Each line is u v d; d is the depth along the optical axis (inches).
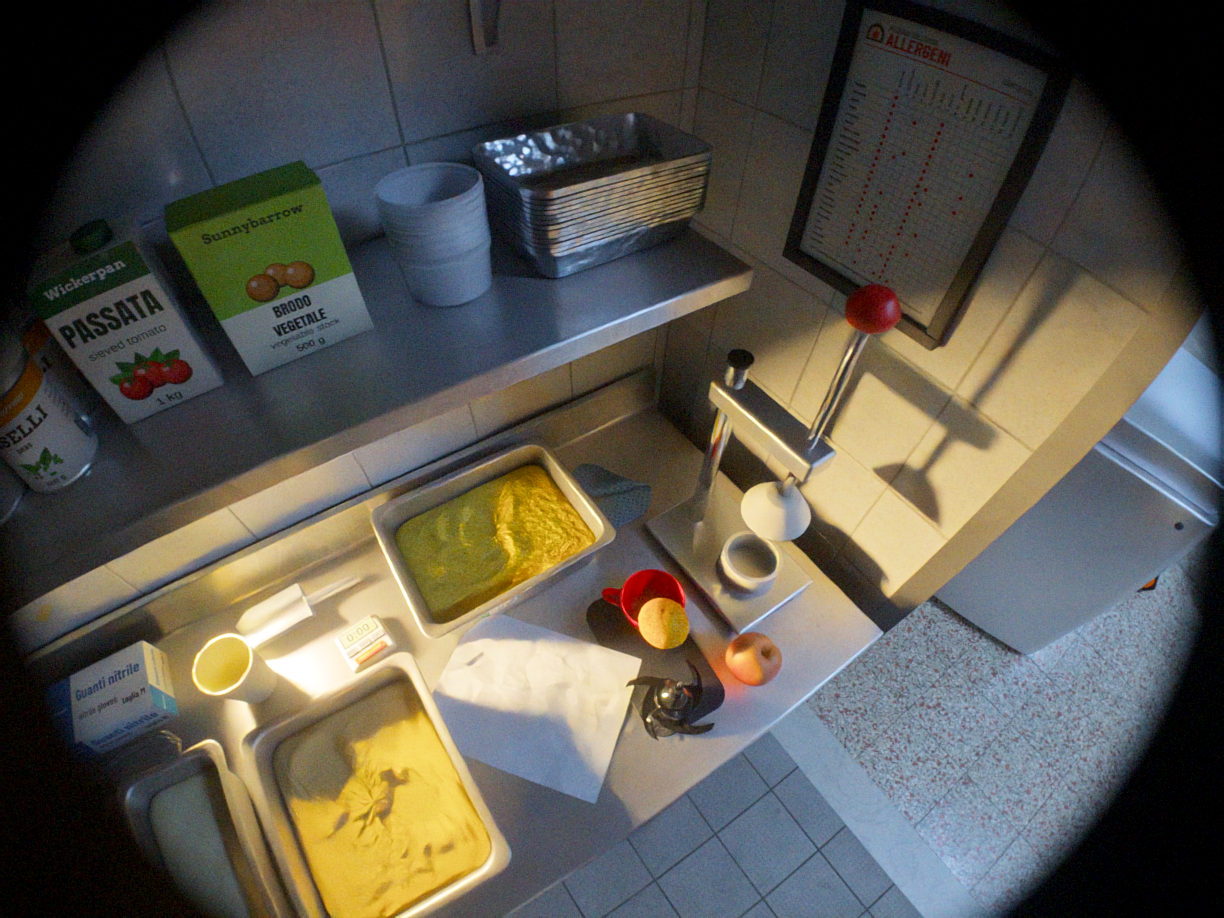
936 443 26.36
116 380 15.69
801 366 32.14
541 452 38.16
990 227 18.97
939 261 21.79
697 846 53.66
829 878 51.21
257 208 14.87
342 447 17.32
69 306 13.39
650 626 29.72
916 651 67.27
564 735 29.50
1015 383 21.50
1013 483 23.42
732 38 25.10
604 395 41.51
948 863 51.23
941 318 22.53
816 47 21.79
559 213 19.26
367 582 35.29
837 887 50.59
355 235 24.18
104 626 28.63
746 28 24.14
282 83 18.26
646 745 29.22
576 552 34.59
